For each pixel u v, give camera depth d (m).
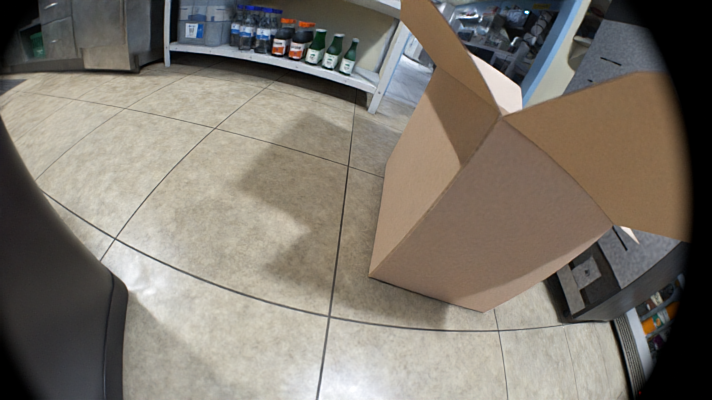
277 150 0.559
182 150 0.460
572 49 0.692
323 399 0.225
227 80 0.819
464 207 0.232
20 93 0.359
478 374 0.282
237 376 0.217
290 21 0.773
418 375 0.272
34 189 0.077
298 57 0.835
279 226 0.403
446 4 4.110
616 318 0.404
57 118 0.375
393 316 0.339
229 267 0.320
